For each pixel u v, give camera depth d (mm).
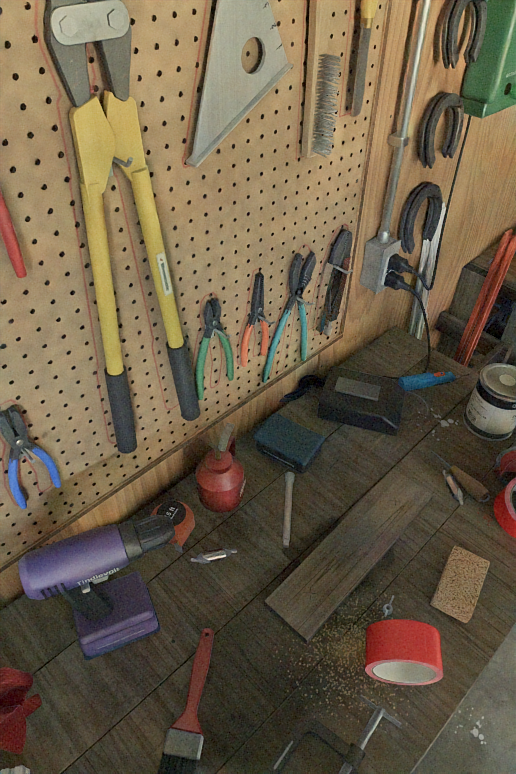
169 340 724
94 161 515
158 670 769
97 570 639
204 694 747
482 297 1198
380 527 920
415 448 1070
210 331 801
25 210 516
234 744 701
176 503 925
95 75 494
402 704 737
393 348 1291
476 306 1223
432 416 1132
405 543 919
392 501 958
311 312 1008
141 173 551
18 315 572
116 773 675
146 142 572
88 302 630
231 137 651
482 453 1062
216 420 962
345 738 707
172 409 858
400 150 928
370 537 906
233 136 653
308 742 703
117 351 670
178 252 690
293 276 880
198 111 627
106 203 577
